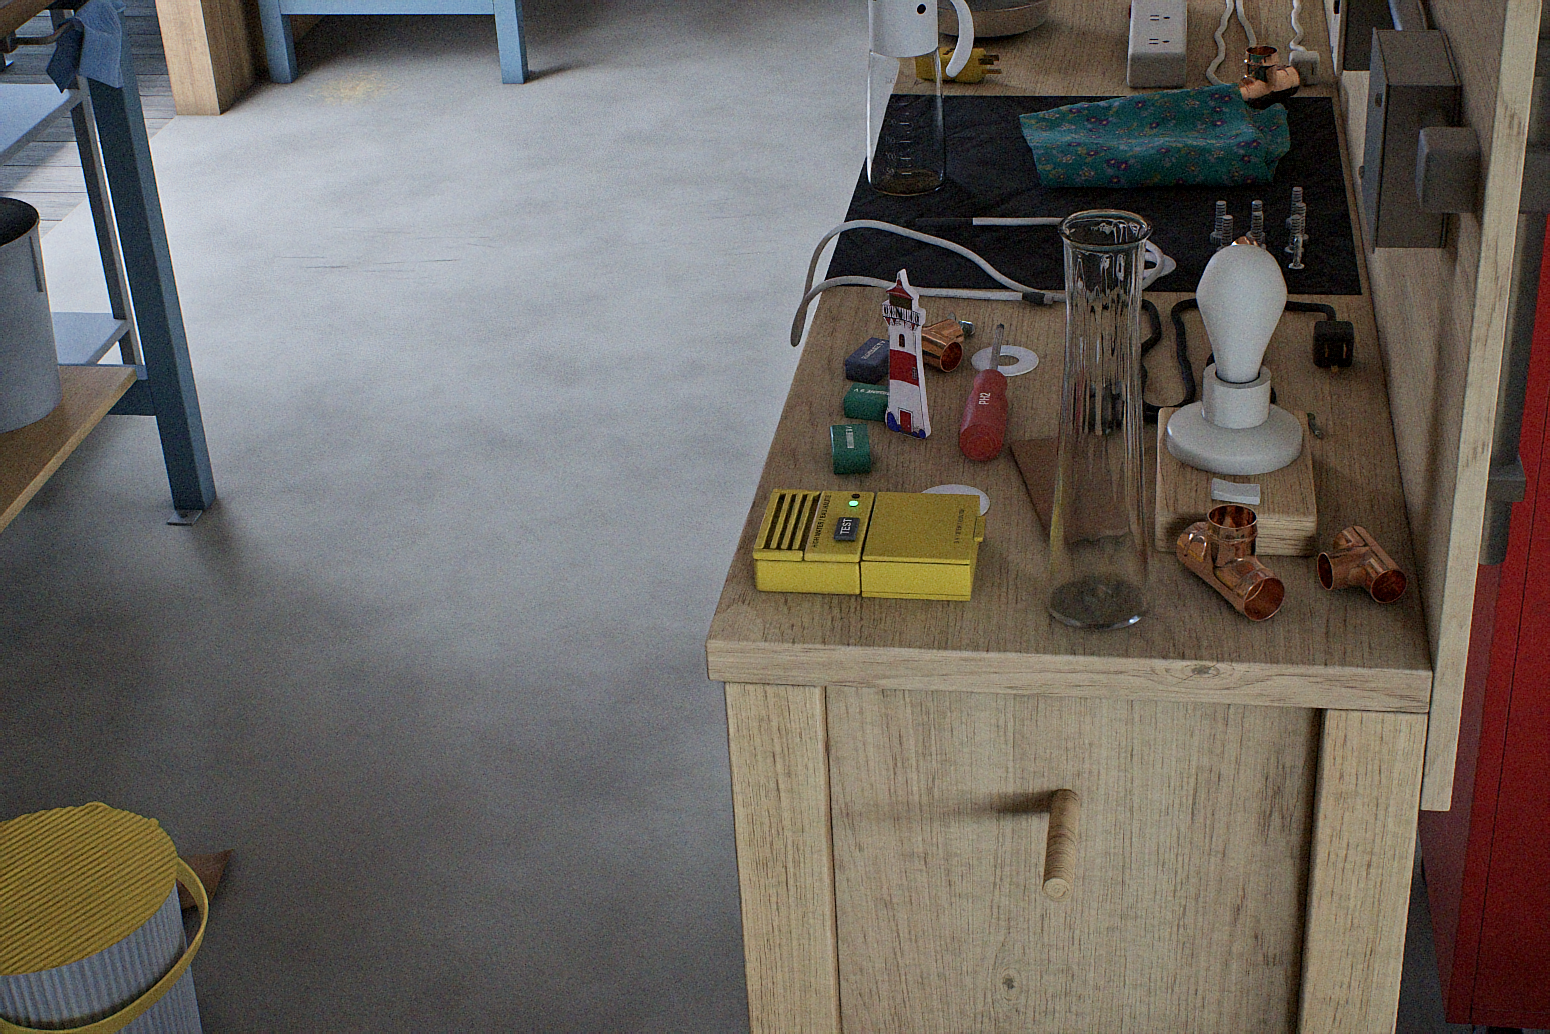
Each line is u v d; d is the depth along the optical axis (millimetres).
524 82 5129
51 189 4698
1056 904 1493
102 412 3263
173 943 2303
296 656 3104
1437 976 2442
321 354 3940
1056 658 1378
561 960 2534
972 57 2259
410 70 5252
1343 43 1637
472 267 4237
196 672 3082
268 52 5182
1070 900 1490
